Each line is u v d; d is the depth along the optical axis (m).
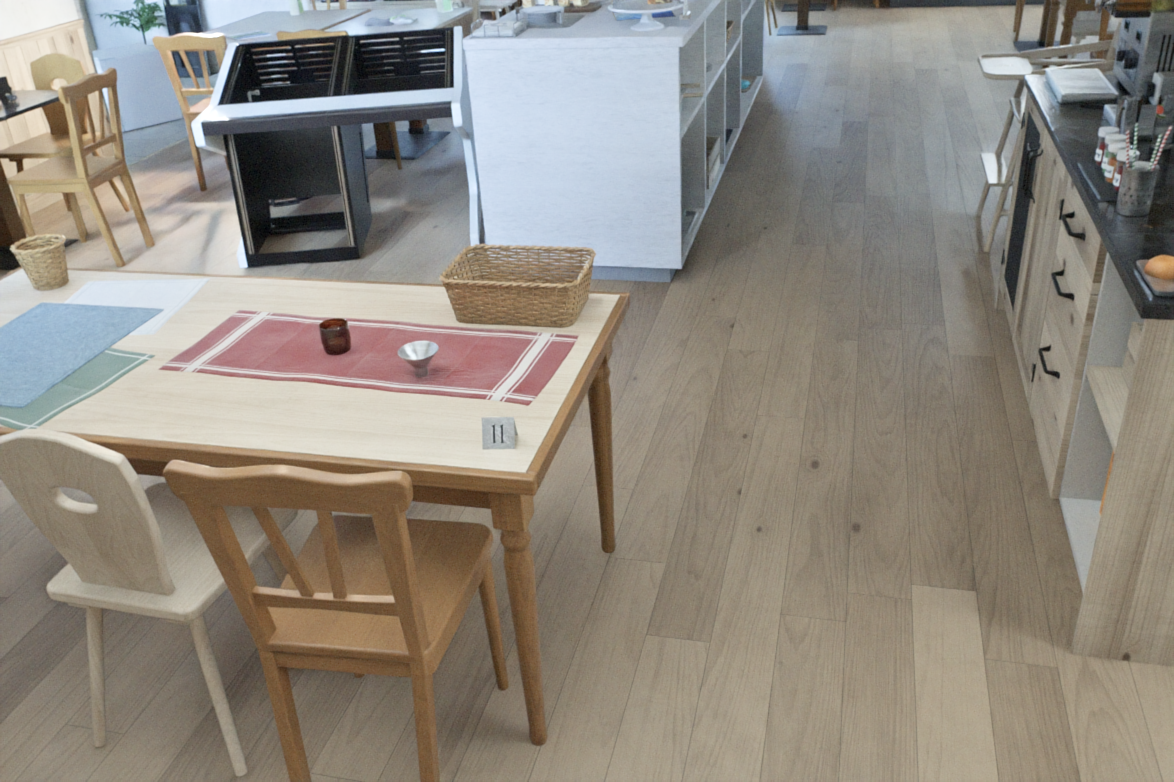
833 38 9.028
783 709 2.346
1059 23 9.027
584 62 4.091
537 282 2.594
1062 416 2.732
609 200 4.346
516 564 2.037
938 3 10.083
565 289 2.352
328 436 2.044
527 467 1.903
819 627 2.573
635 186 4.289
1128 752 2.186
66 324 2.596
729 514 3.008
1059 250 2.923
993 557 2.770
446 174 6.140
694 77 4.706
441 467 1.920
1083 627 2.398
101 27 9.354
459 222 5.377
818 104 7.068
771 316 4.163
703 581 2.753
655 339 4.042
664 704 2.380
